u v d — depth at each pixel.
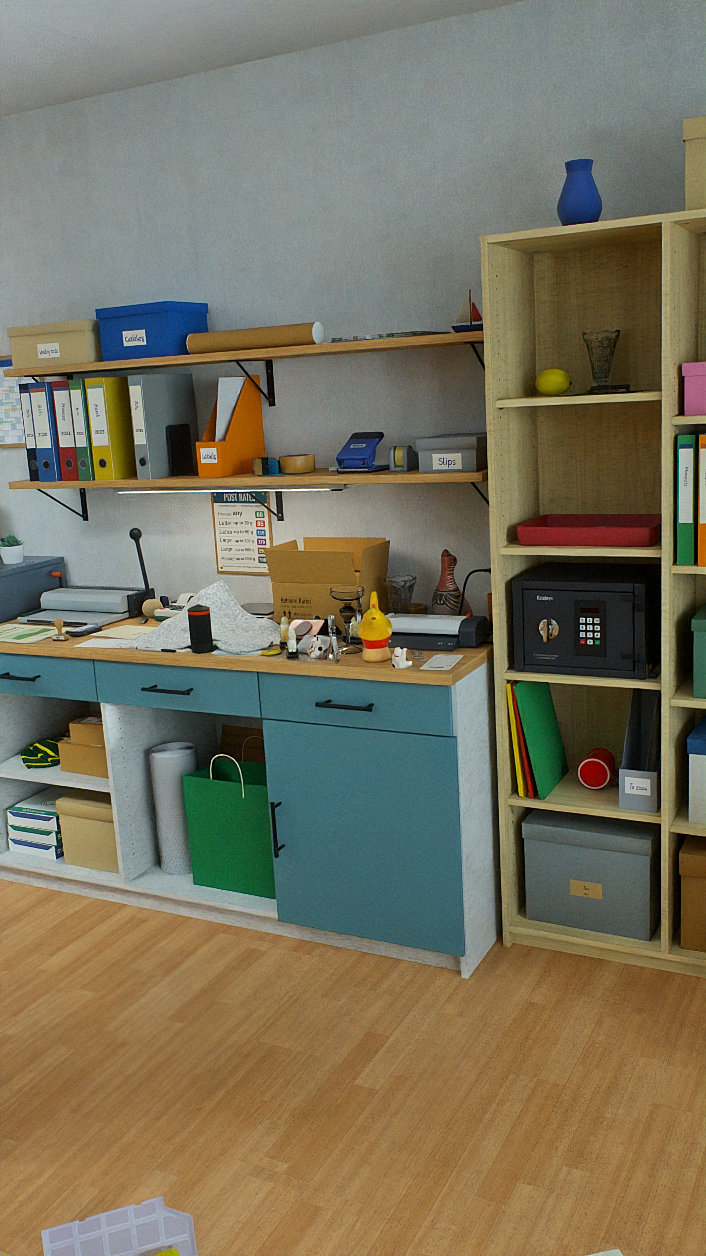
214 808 3.344
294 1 2.841
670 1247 2.030
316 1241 2.095
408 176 3.187
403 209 3.215
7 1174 2.329
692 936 2.917
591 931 3.057
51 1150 2.396
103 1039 2.801
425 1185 2.224
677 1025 2.713
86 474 3.565
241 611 3.416
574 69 2.921
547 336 3.077
